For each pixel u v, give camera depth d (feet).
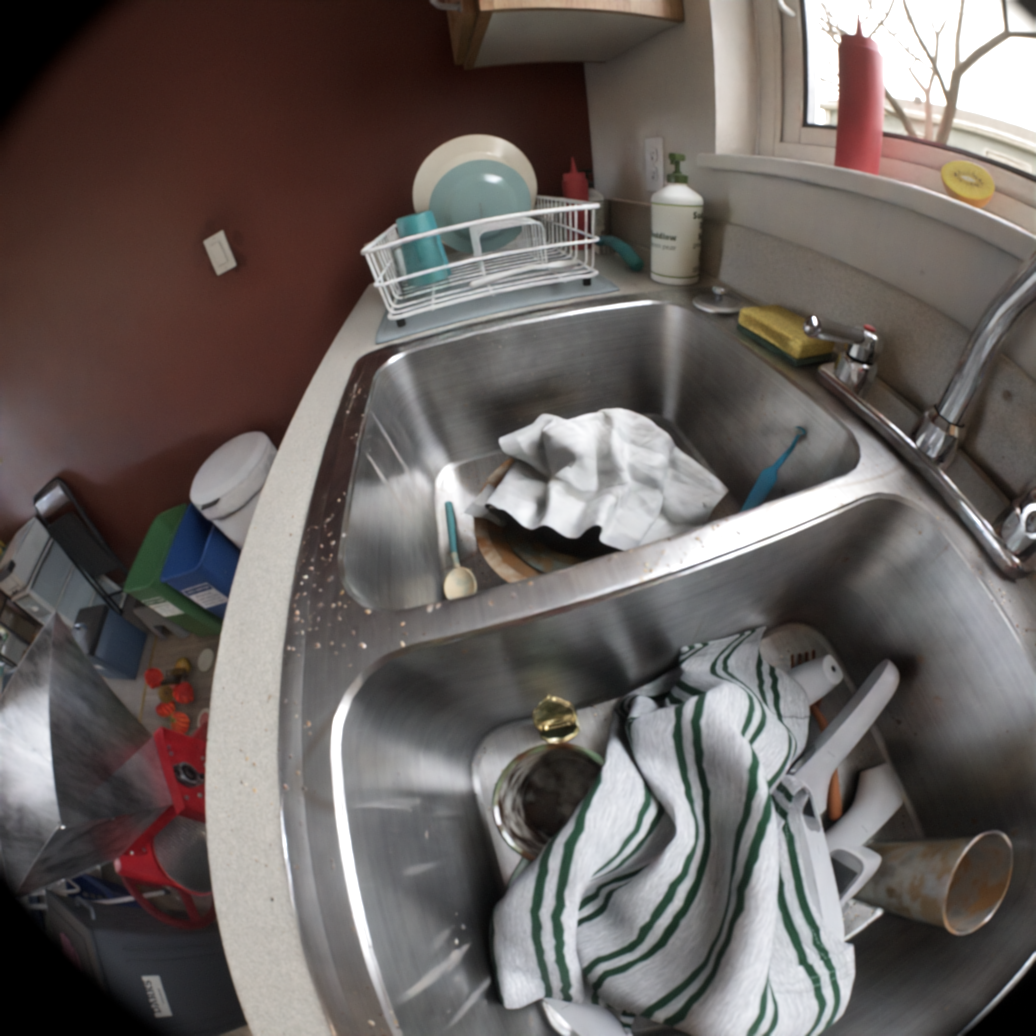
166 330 2.266
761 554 0.672
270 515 0.829
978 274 0.518
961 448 0.727
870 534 0.759
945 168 0.447
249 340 2.755
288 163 1.822
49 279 1.082
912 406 0.876
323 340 3.062
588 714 0.987
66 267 1.169
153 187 1.319
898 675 0.660
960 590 0.541
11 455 1.658
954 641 0.549
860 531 0.761
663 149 1.642
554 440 1.147
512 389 1.613
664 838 0.558
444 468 1.746
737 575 0.701
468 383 1.538
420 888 0.421
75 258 1.193
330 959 0.204
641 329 1.565
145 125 0.851
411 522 1.225
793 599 0.950
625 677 0.945
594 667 0.822
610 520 1.145
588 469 1.147
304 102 1.491
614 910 0.465
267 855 0.314
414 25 1.282
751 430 1.253
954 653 0.546
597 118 2.118
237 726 0.465
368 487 0.955
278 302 2.637
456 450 1.744
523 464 1.362
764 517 0.676
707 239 1.611
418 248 1.663
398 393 1.409
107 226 1.252
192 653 3.484
